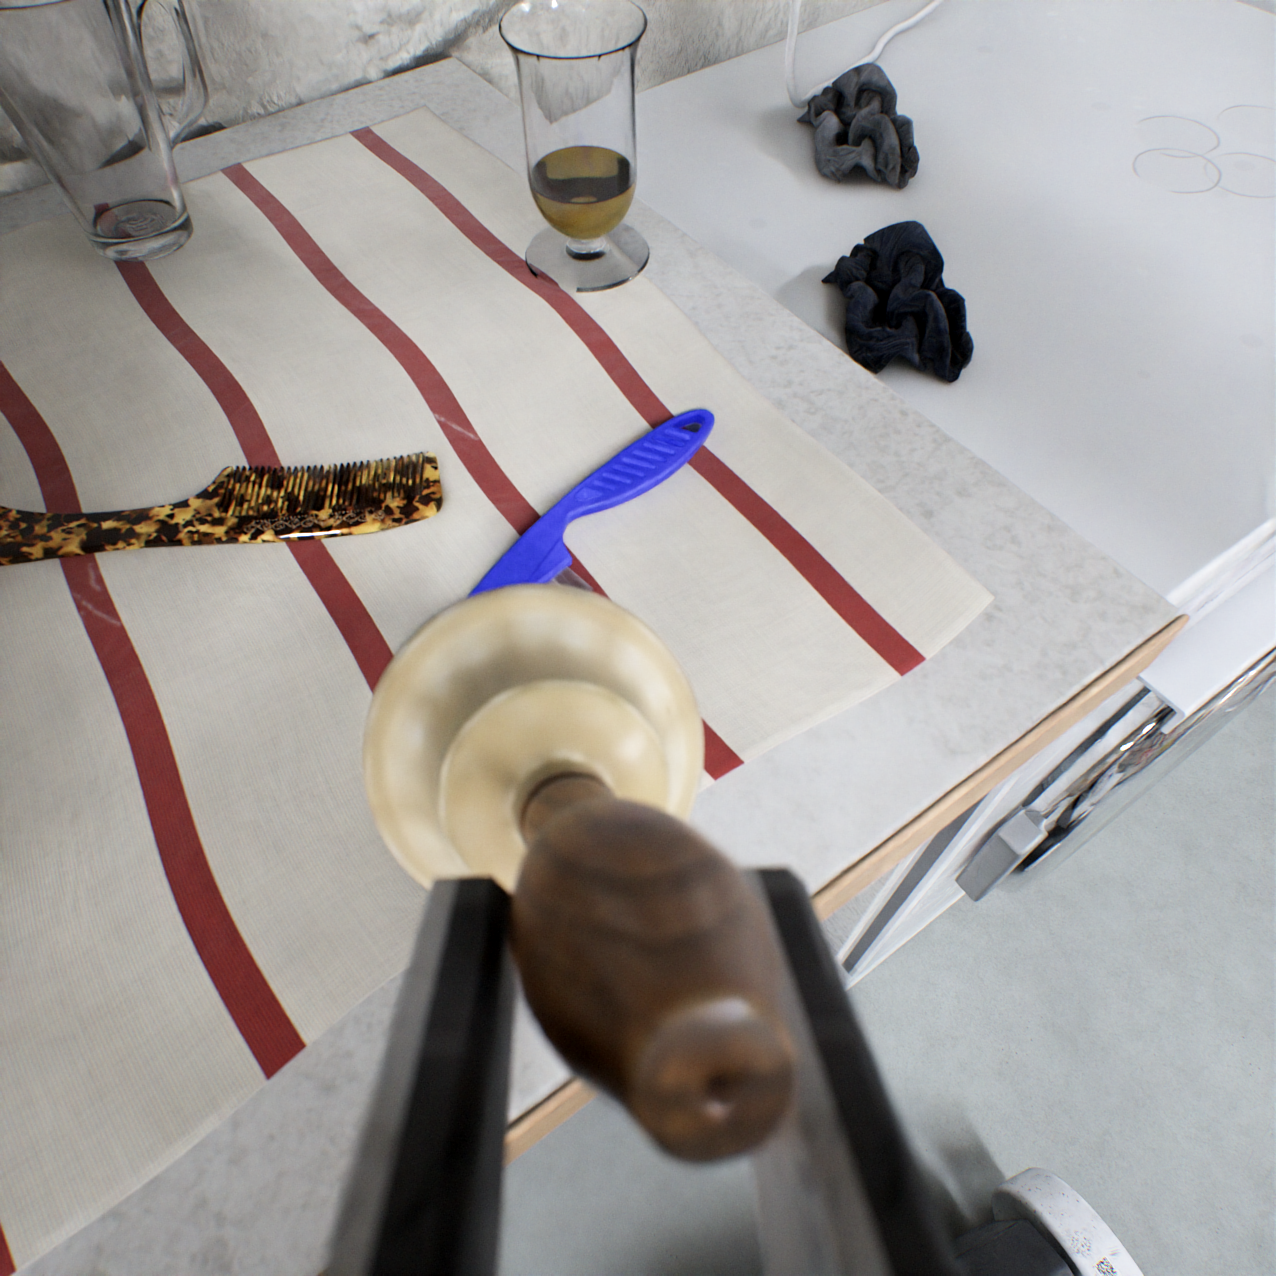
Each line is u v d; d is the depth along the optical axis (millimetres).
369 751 207
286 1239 246
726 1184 1015
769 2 762
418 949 94
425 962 92
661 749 172
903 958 1150
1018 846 685
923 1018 1109
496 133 575
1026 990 1125
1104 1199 1002
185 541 380
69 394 440
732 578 369
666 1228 993
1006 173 630
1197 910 1178
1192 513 451
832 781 319
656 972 68
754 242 588
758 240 590
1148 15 759
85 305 480
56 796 320
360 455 413
